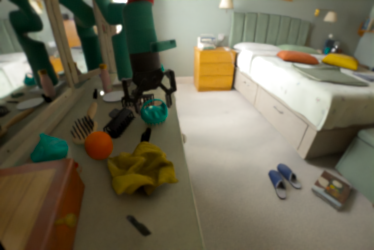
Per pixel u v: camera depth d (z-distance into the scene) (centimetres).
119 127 47.3
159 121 47.0
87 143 32.8
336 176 124.8
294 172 130.4
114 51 69.3
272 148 156.1
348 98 106.1
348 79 133.1
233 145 159.7
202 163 139.8
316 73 142.2
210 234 91.2
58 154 32.7
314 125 121.3
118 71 73.8
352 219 93.8
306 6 256.3
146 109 48.3
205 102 236.4
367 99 109.1
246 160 142.9
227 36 267.4
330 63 184.5
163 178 30.4
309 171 130.6
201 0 233.0
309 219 96.1
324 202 105.6
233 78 273.8
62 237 18.6
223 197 112.6
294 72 143.2
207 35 262.0
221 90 272.0
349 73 161.2
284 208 103.8
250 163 139.9
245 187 119.4
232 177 127.4
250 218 99.1
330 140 128.6
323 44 298.4
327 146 132.1
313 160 141.5
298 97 131.3
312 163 138.3
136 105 44.6
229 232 92.0
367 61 296.1
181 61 277.8
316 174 127.6
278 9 254.0
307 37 286.6
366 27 276.4
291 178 123.7
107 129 44.6
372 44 282.9
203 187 119.6
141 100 61.7
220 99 245.9
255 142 163.7
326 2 256.4
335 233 87.4
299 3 252.4
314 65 184.0
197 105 228.2
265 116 190.7
